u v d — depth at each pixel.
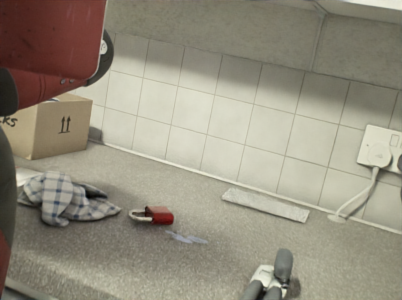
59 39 0.306
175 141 1.215
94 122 1.300
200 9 1.147
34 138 1.036
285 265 0.646
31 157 1.045
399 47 0.995
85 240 0.726
